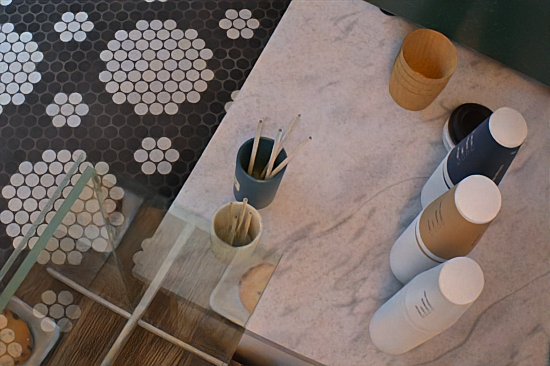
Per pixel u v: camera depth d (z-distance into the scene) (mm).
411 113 1056
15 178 1971
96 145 2035
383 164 1006
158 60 2206
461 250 761
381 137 1032
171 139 2047
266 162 959
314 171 1002
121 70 2184
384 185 987
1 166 1992
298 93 1078
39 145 2034
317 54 1120
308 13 1168
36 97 2128
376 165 1006
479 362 820
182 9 2321
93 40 2250
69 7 2328
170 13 2312
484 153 790
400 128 1041
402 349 809
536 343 826
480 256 915
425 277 697
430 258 800
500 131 766
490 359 821
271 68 1105
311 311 881
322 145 1026
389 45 1130
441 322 681
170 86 2151
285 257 927
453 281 653
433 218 773
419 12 1053
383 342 818
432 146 1022
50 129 2065
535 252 911
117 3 2337
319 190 985
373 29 1149
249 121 1051
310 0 1184
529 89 1078
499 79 1090
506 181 982
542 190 970
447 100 1068
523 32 958
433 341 846
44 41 2249
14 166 1993
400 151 1018
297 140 1032
